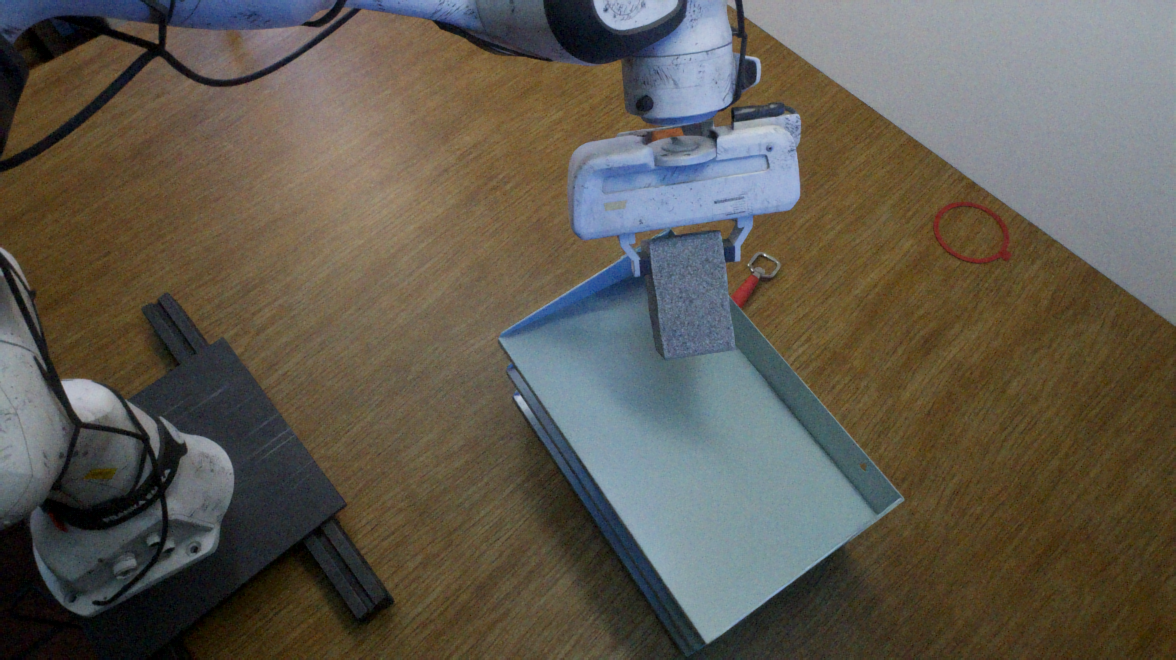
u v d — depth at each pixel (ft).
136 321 3.418
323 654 2.786
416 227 3.641
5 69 1.124
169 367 3.314
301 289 3.489
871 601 2.859
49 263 3.560
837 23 3.802
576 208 2.062
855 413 3.199
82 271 3.539
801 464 2.616
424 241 3.604
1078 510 3.009
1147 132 2.961
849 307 3.430
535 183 3.756
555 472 3.091
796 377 2.562
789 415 2.715
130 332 3.393
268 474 2.937
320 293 3.478
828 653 2.778
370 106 3.990
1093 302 3.434
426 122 3.938
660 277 2.230
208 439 2.990
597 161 1.987
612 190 2.068
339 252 3.579
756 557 2.413
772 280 3.496
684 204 2.103
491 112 3.967
